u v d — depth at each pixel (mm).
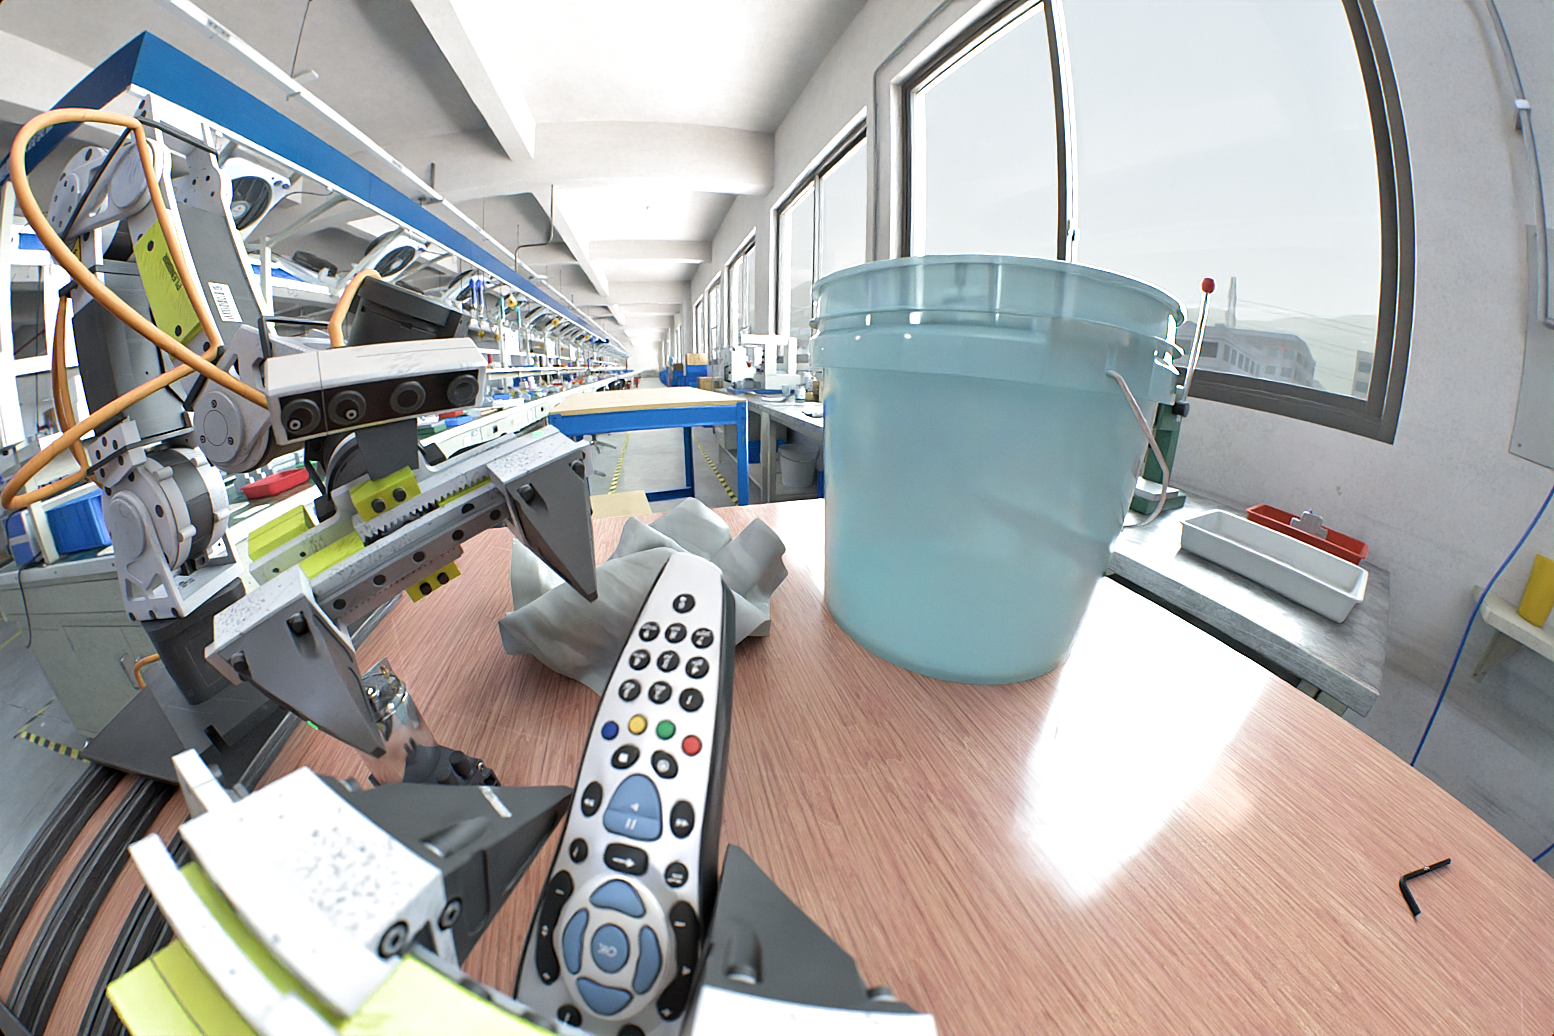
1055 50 882
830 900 149
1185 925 99
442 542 154
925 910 141
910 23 1397
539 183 3130
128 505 91
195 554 146
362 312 153
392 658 274
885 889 153
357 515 131
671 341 19757
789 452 2735
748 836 181
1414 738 258
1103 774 195
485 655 297
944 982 109
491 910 65
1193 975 77
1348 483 460
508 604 372
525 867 81
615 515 2069
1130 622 342
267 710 159
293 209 2179
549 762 213
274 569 108
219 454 122
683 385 9210
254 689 164
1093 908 124
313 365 99
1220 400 785
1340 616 270
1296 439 570
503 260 6456
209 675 143
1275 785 145
